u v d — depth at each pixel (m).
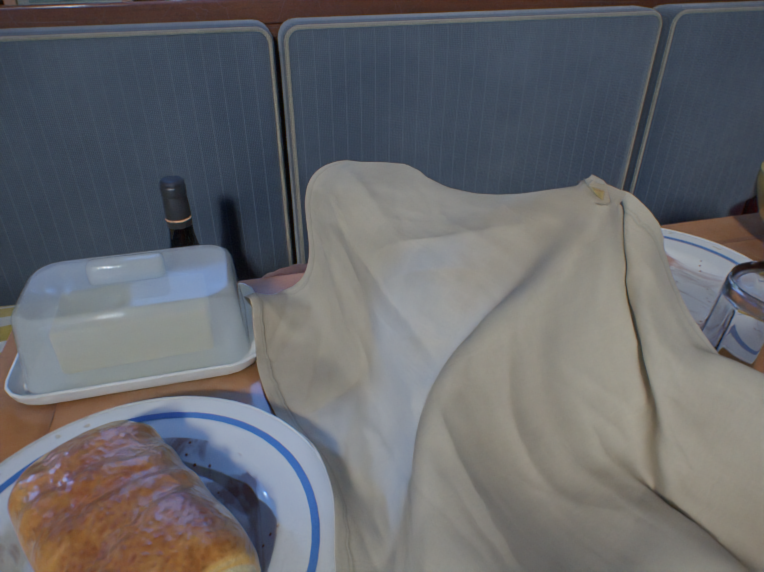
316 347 0.412
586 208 0.299
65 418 0.356
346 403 0.363
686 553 0.213
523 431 0.259
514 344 0.265
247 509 0.292
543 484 0.245
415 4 0.879
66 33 0.724
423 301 0.329
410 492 0.243
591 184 0.307
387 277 0.350
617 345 0.288
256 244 0.926
